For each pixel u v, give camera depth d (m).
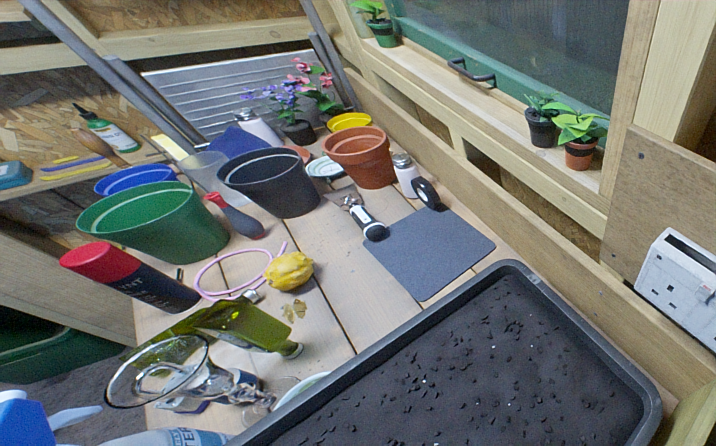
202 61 0.846
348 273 0.560
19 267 0.761
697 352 0.365
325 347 0.466
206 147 0.764
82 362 1.096
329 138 0.664
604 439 0.343
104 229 0.479
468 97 0.516
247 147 0.707
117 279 0.407
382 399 0.350
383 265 0.574
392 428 0.332
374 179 0.701
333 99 0.804
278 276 0.485
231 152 0.689
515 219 0.534
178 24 0.785
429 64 0.604
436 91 0.536
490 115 0.478
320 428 0.324
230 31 0.809
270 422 0.307
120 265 0.405
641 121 0.263
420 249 0.608
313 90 0.758
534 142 0.420
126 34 0.717
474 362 0.388
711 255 0.266
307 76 0.817
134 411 1.034
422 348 0.394
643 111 0.256
